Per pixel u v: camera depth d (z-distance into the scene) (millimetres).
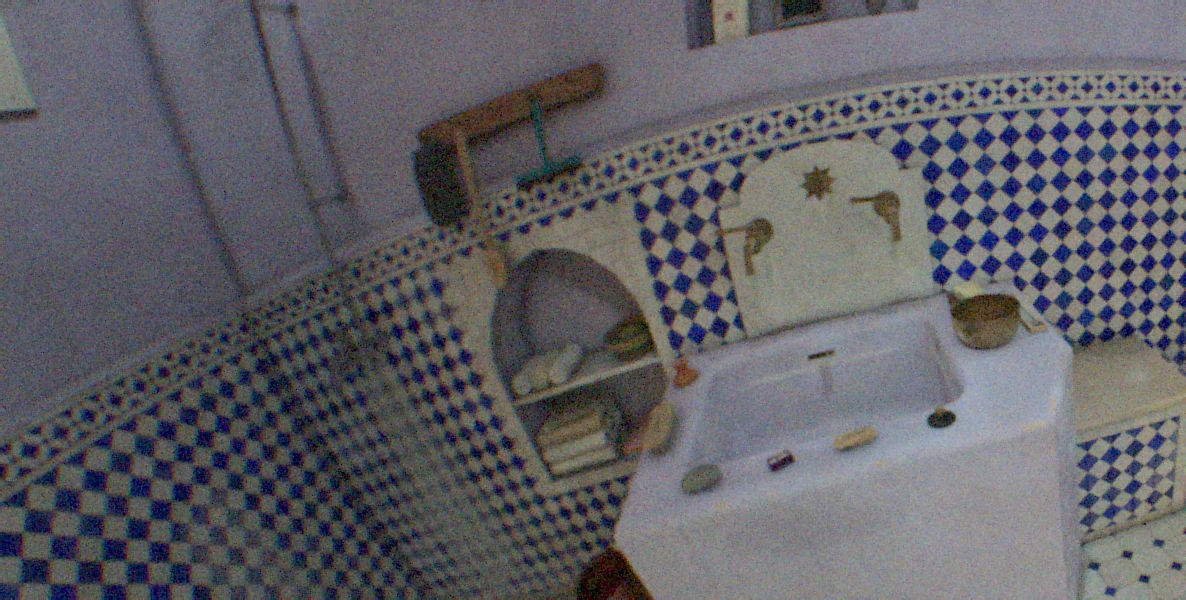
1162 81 1500
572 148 866
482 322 850
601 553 1304
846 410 1434
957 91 1274
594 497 1229
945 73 1244
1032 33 1320
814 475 870
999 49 1307
